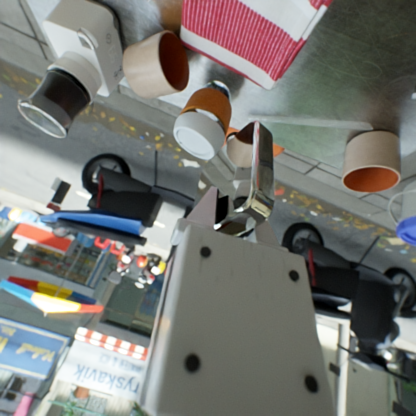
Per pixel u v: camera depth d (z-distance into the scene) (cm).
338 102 36.2
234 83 38.9
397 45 28.0
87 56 34.8
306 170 135.2
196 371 8.6
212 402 8.2
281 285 12.2
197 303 10.1
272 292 11.7
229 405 8.3
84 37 32.2
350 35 28.4
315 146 45.6
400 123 36.2
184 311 9.7
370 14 26.3
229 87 39.9
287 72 34.5
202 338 9.3
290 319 11.1
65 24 32.0
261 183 15.9
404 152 40.6
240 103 42.2
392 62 29.6
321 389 9.7
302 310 11.7
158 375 8.3
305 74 34.0
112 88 40.7
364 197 140.2
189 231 12.3
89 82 35.6
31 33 111.3
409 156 104.8
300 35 28.3
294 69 33.8
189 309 9.8
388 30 27.0
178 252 13.0
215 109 35.3
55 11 32.6
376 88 32.7
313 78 34.1
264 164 17.3
